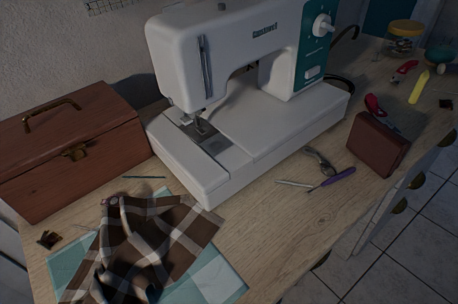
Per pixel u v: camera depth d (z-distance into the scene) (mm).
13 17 518
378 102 680
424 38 1928
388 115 640
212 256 431
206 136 526
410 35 776
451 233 1179
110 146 525
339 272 1103
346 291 1050
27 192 465
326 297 1041
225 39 389
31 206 483
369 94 686
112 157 541
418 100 671
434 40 1978
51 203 506
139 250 416
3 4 500
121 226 480
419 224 1220
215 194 460
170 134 541
